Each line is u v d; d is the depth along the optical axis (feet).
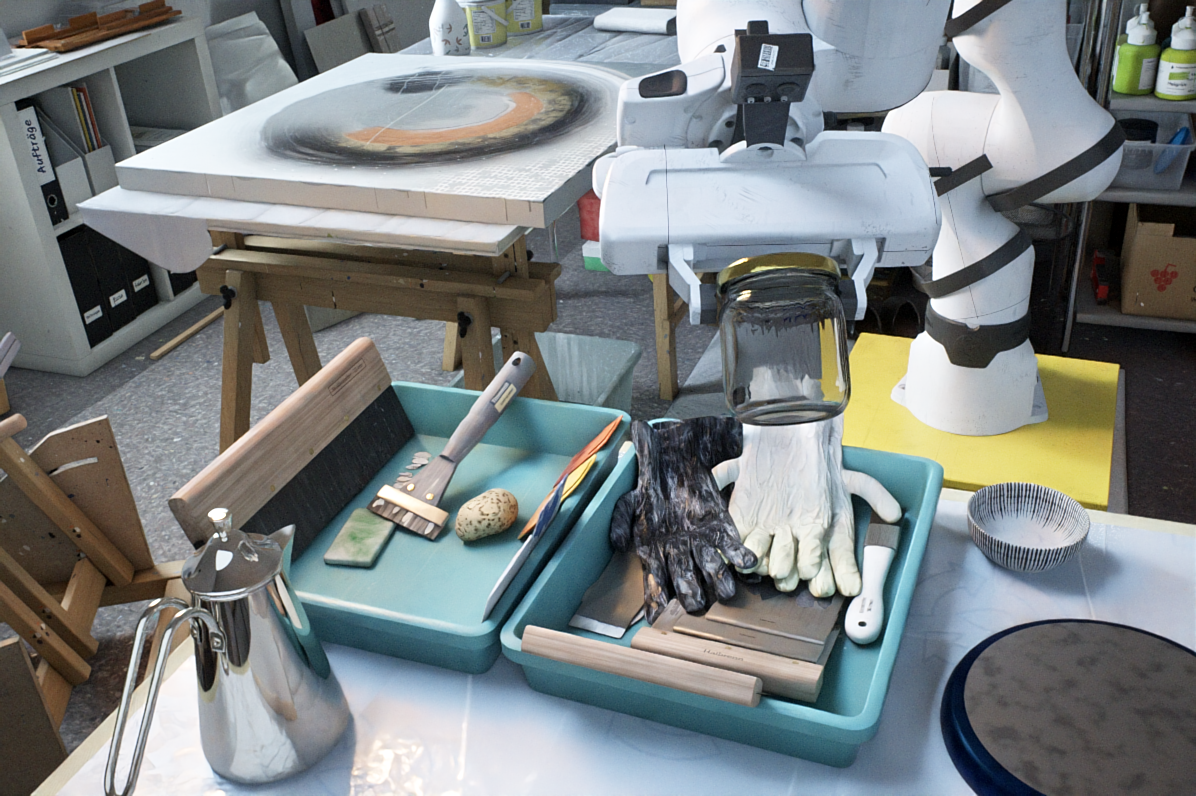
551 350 10.124
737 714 2.770
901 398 4.762
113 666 6.853
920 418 4.648
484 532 3.652
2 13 10.496
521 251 6.188
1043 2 3.735
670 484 3.748
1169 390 8.895
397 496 3.806
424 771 2.876
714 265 2.272
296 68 14.641
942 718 2.873
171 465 8.817
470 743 2.946
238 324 6.809
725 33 2.405
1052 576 3.384
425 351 10.256
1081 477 4.238
